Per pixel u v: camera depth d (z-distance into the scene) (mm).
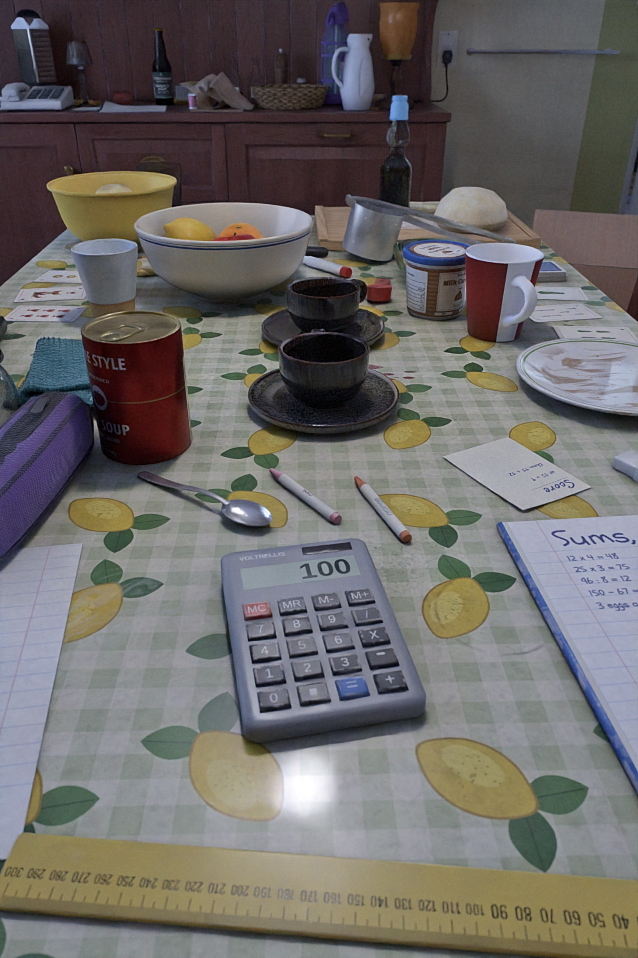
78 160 2397
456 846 336
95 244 932
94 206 1157
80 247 917
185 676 424
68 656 437
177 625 460
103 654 439
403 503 580
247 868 323
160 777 366
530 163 2868
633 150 2856
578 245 2413
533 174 2889
